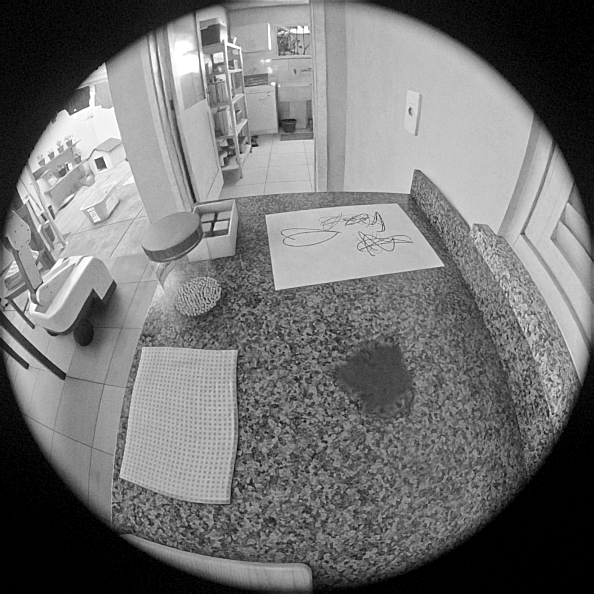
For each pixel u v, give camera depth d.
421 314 0.362
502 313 0.294
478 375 0.289
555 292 0.219
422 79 0.415
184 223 0.308
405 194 0.593
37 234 1.353
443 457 0.228
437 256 0.442
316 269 0.429
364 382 0.302
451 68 0.296
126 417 0.271
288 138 3.639
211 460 0.244
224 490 0.220
